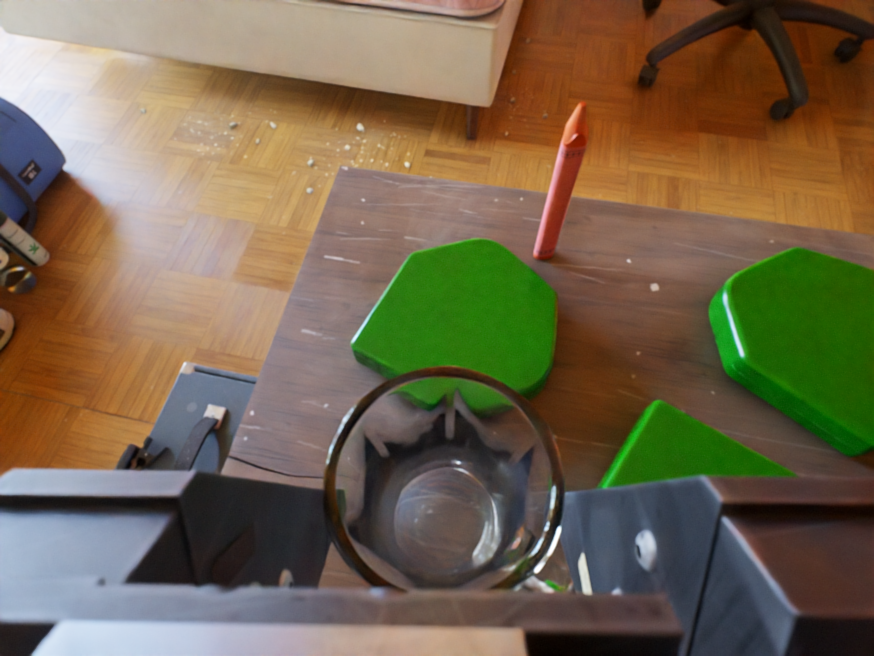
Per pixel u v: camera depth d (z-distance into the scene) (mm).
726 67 1530
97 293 1207
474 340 250
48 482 65
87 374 1109
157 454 709
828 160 1346
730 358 253
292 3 1142
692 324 275
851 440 229
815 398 232
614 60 1558
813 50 1557
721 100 1463
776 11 1434
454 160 1379
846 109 1434
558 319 279
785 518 61
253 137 1440
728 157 1360
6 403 1082
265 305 1180
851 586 52
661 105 1460
